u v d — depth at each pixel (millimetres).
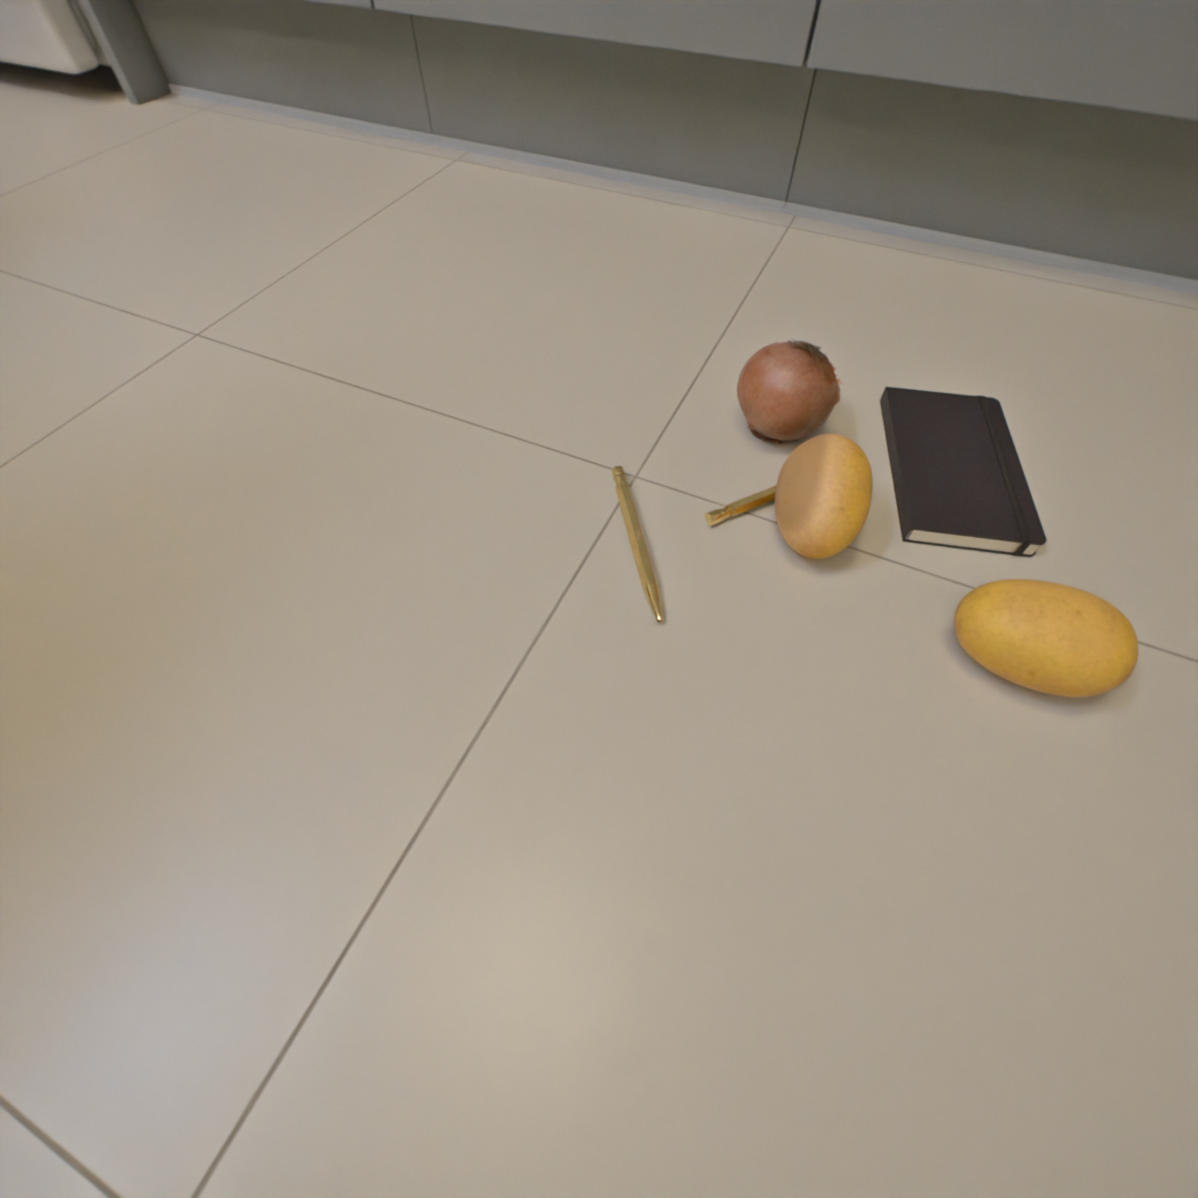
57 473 479
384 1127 253
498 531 442
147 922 297
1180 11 458
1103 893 304
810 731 354
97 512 454
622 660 381
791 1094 259
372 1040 270
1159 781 336
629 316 604
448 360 563
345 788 335
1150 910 299
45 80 1026
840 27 547
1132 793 332
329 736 353
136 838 320
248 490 467
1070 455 488
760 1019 274
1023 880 307
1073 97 518
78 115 929
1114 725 355
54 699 366
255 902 302
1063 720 357
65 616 401
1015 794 332
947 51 530
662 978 283
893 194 675
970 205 653
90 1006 278
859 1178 244
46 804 330
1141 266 630
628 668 378
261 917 299
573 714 360
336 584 415
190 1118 255
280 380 546
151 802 331
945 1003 278
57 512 455
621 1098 259
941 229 680
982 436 478
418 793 334
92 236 705
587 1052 268
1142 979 283
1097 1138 251
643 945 291
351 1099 259
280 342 581
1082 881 307
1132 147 570
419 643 388
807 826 323
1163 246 612
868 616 399
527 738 352
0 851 317
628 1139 251
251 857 315
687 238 698
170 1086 261
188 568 424
